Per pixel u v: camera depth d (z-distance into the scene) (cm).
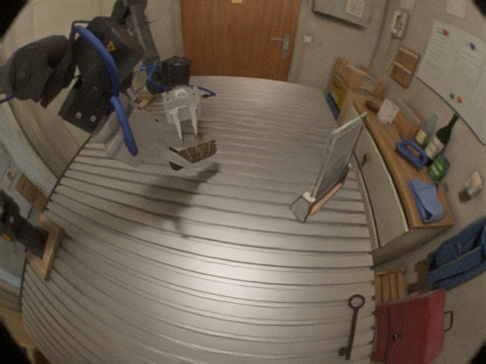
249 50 113.5
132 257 25.6
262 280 25.5
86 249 25.2
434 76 42.0
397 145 52.8
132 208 32.8
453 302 21.3
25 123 28.4
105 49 7.8
